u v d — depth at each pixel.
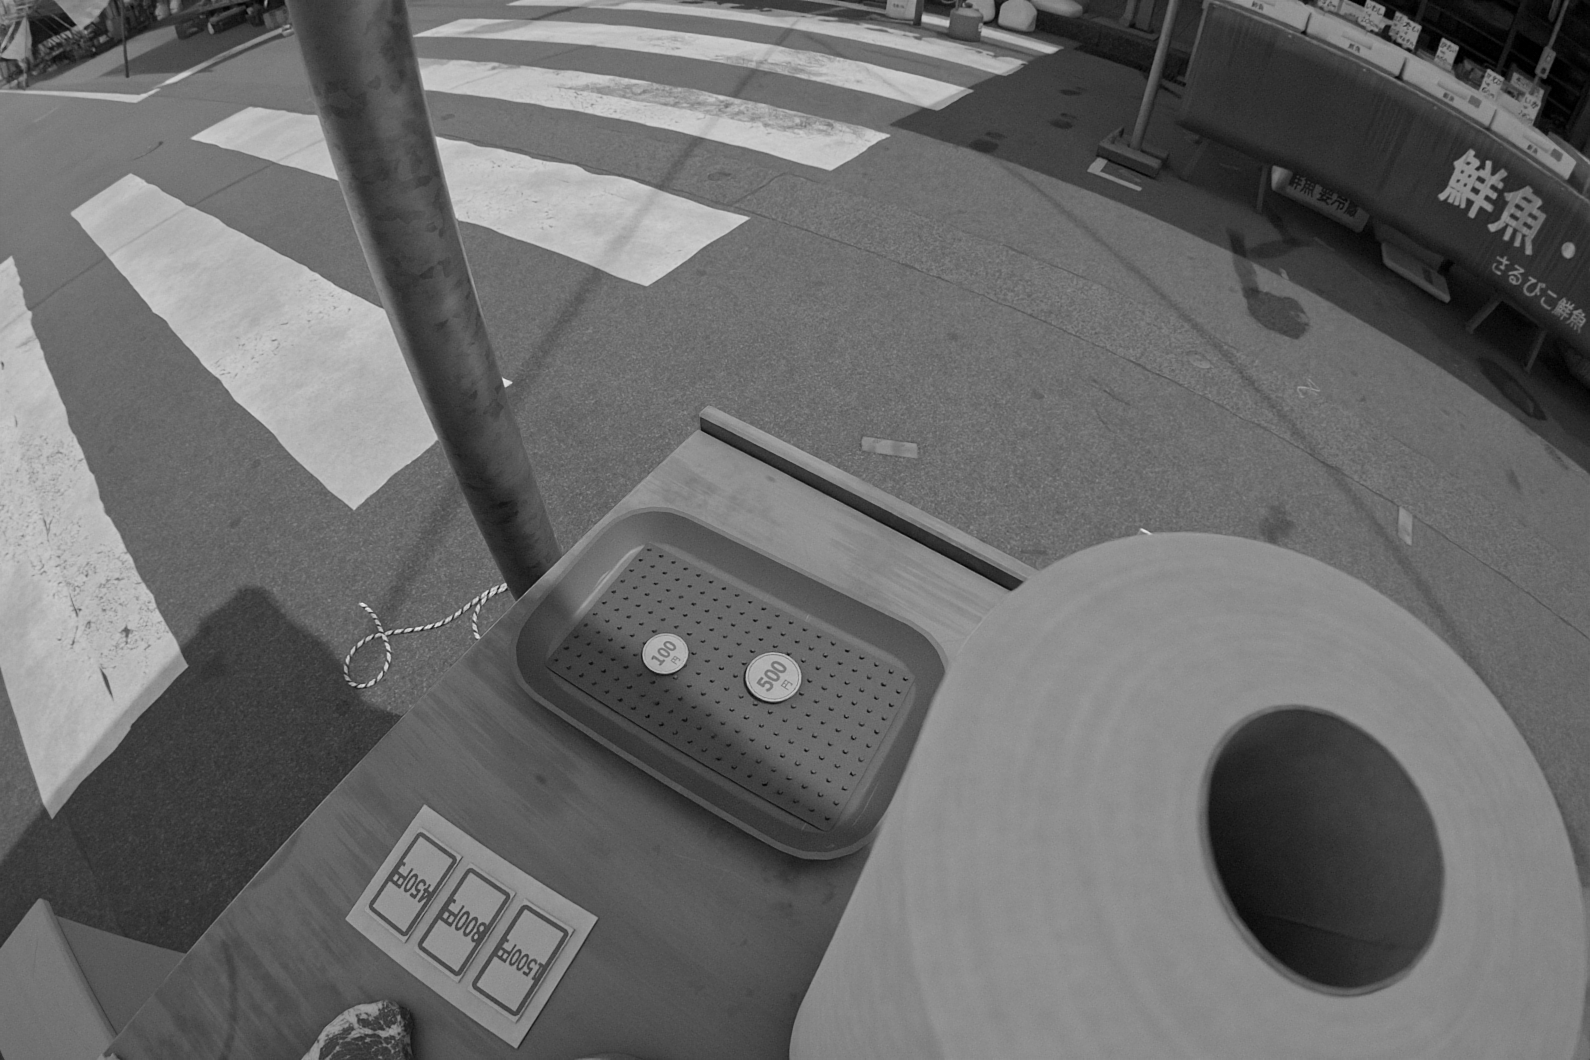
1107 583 0.108
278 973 0.236
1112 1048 0.057
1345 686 0.091
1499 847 0.066
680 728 0.323
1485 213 1.593
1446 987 0.053
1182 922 0.067
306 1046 0.217
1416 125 1.594
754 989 0.254
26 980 0.237
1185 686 0.092
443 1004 0.240
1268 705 0.089
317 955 0.245
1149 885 0.071
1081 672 0.095
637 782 0.311
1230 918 0.066
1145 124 2.336
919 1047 0.065
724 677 0.340
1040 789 0.081
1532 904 0.057
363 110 0.229
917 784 0.082
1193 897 0.069
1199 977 0.061
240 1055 0.207
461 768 0.310
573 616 0.360
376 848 0.281
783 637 0.354
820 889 0.282
